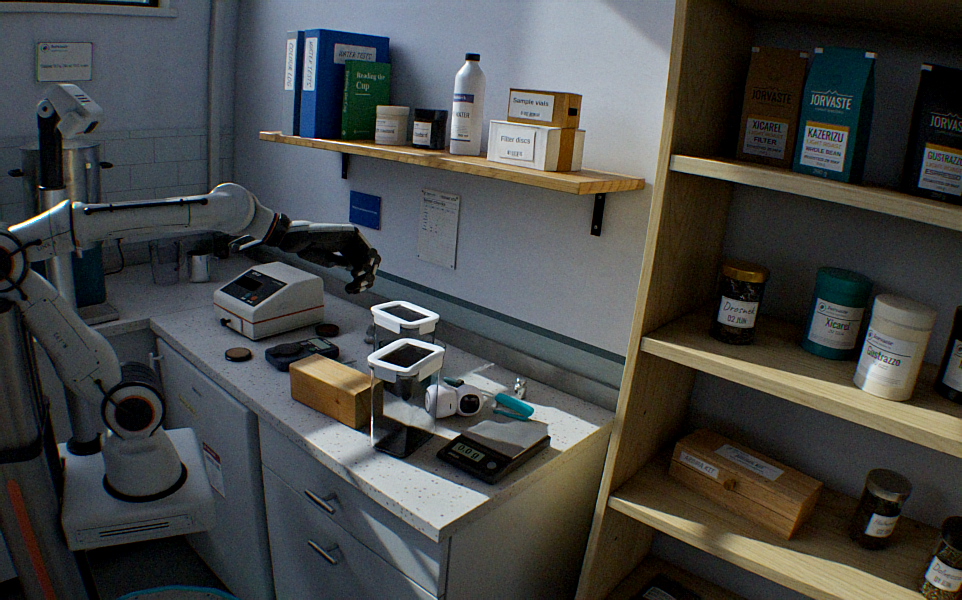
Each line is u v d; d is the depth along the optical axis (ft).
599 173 4.267
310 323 5.939
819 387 2.755
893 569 2.868
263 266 6.077
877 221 3.263
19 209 6.075
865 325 3.407
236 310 5.541
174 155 7.420
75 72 6.136
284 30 6.850
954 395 2.633
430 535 3.334
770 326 3.598
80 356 3.065
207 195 3.303
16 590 5.308
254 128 7.598
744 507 3.376
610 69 4.313
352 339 5.747
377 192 6.206
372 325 5.901
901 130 3.070
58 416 5.274
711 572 4.371
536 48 4.687
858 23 2.950
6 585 5.227
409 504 3.462
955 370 2.628
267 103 7.309
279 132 5.905
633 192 4.386
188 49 7.161
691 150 3.172
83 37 6.112
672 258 3.326
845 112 2.624
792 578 2.868
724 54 3.237
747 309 3.172
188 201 3.201
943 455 3.155
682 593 4.164
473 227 5.448
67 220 2.859
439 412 4.362
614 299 4.648
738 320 3.196
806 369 2.967
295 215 7.263
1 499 2.807
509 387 5.061
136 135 6.955
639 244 4.430
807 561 2.984
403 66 5.667
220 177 8.014
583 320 4.866
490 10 4.900
